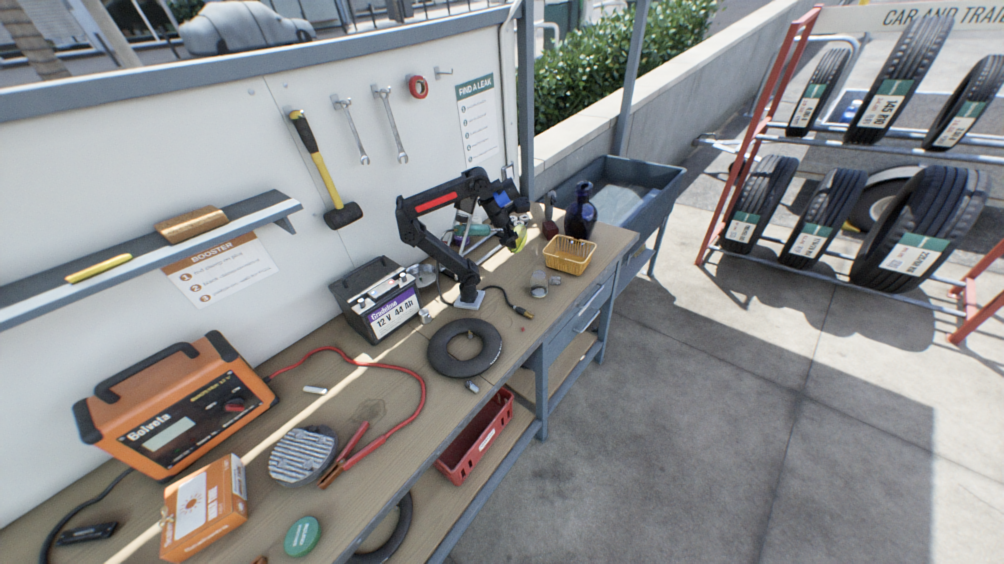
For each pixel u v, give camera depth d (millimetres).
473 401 963
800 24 1752
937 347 2017
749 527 1469
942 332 2084
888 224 2337
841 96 3116
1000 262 2450
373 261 1138
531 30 1404
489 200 1005
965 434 1683
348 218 1071
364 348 1142
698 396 1886
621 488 1592
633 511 1527
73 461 895
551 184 2093
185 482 827
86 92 677
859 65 5866
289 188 995
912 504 1501
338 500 814
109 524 820
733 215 2283
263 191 953
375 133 1119
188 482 826
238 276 985
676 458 1668
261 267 1018
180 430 844
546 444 1754
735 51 3822
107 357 861
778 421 1768
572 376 1801
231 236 814
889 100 1690
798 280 2468
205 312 965
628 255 1928
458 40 1224
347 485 835
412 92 1114
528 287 1297
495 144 1547
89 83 676
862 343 2065
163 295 888
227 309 1000
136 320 871
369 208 1200
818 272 2510
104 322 833
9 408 782
